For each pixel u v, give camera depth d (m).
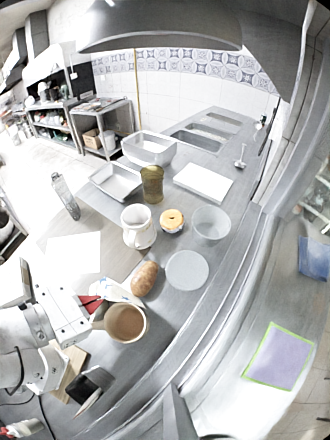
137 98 1.753
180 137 0.990
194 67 1.138
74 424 0.164
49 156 2.560
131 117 2.003
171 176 0.686
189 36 0.133
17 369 0.088
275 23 0.110
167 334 0.360
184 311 0.393
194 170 0.677
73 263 0.466
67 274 0.445
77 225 0.549
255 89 0.998
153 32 0.060
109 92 1.902
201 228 0.538
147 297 0.417
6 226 1.320
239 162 0.740
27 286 0.403
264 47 0.198
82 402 0.181
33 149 2.875
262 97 1.015
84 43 0.070
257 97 1.045
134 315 0.383
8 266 0.404
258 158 0.791
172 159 0.759
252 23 0.151
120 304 0.321
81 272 0.451
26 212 1.782
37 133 3.128
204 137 0.906
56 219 0.567
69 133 2.820
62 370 0.265
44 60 1.301
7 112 3.720
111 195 0.604
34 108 2.200
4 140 3.957
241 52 0.786
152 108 1.792
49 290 0.234
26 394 0.188
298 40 0.114
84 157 2.403
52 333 0.187
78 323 0.217
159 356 0.326
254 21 0.141
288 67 0.204
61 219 0.566
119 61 1.417
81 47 0.074
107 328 0.291
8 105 4.146
